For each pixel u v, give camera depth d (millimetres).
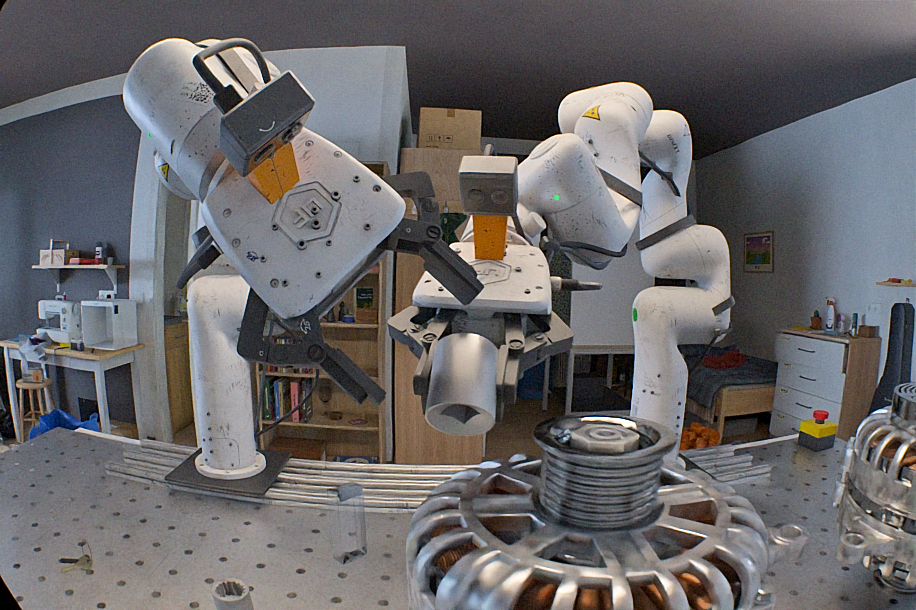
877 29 1643
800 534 287
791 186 3587
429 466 806
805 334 2915
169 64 258
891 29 1575
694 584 237
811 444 822
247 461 686
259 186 248
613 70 3098
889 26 1558
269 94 195
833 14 1698
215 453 655
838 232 3006
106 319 2671
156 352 2793
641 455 268
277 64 2787
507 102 3959
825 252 3176
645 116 605
